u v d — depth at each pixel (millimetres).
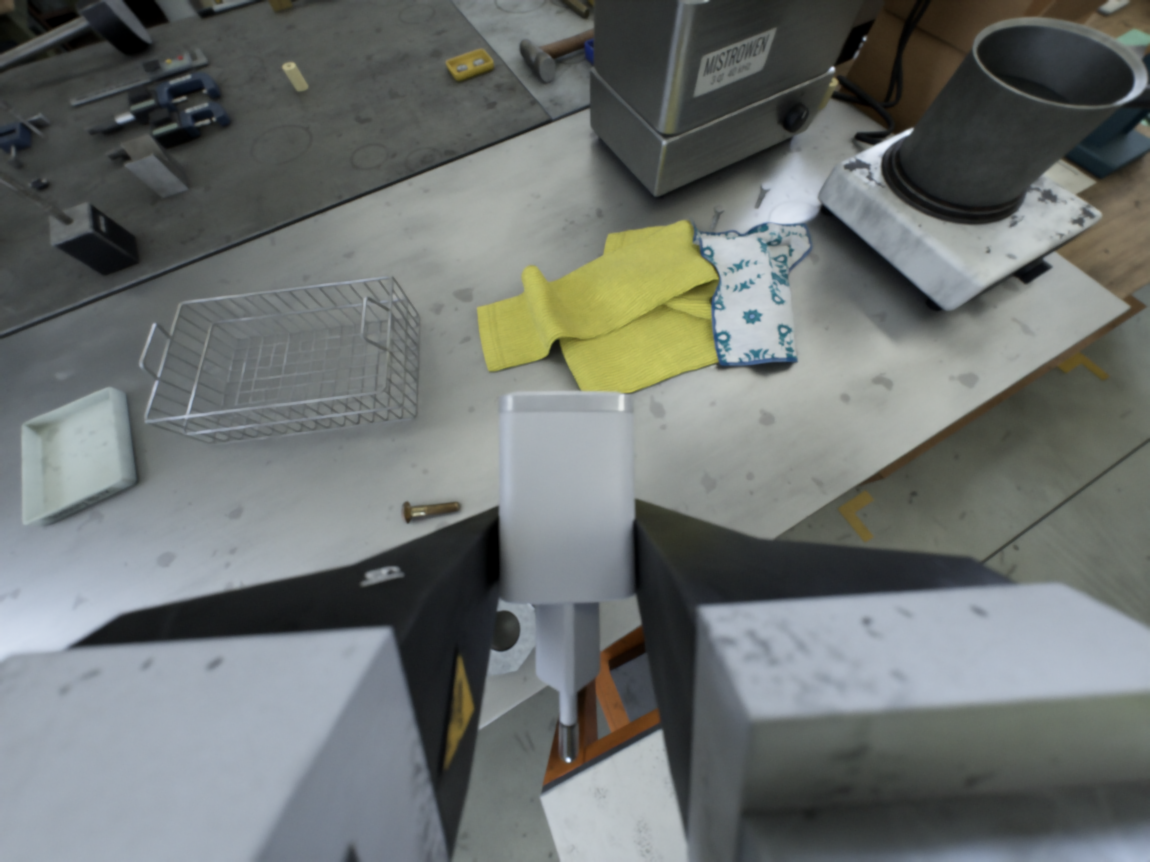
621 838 292
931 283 431
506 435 72
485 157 575
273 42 708
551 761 353
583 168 559
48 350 471
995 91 341
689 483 387
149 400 361
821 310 457
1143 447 1291
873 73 663
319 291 491
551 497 71
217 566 372
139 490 402
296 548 375
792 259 484
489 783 1019
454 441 411
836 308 458
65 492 401
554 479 71
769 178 540
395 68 666
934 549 1195
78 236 467
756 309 426
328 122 617
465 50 679
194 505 394
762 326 419
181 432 425
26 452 406
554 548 70
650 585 61
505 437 72
